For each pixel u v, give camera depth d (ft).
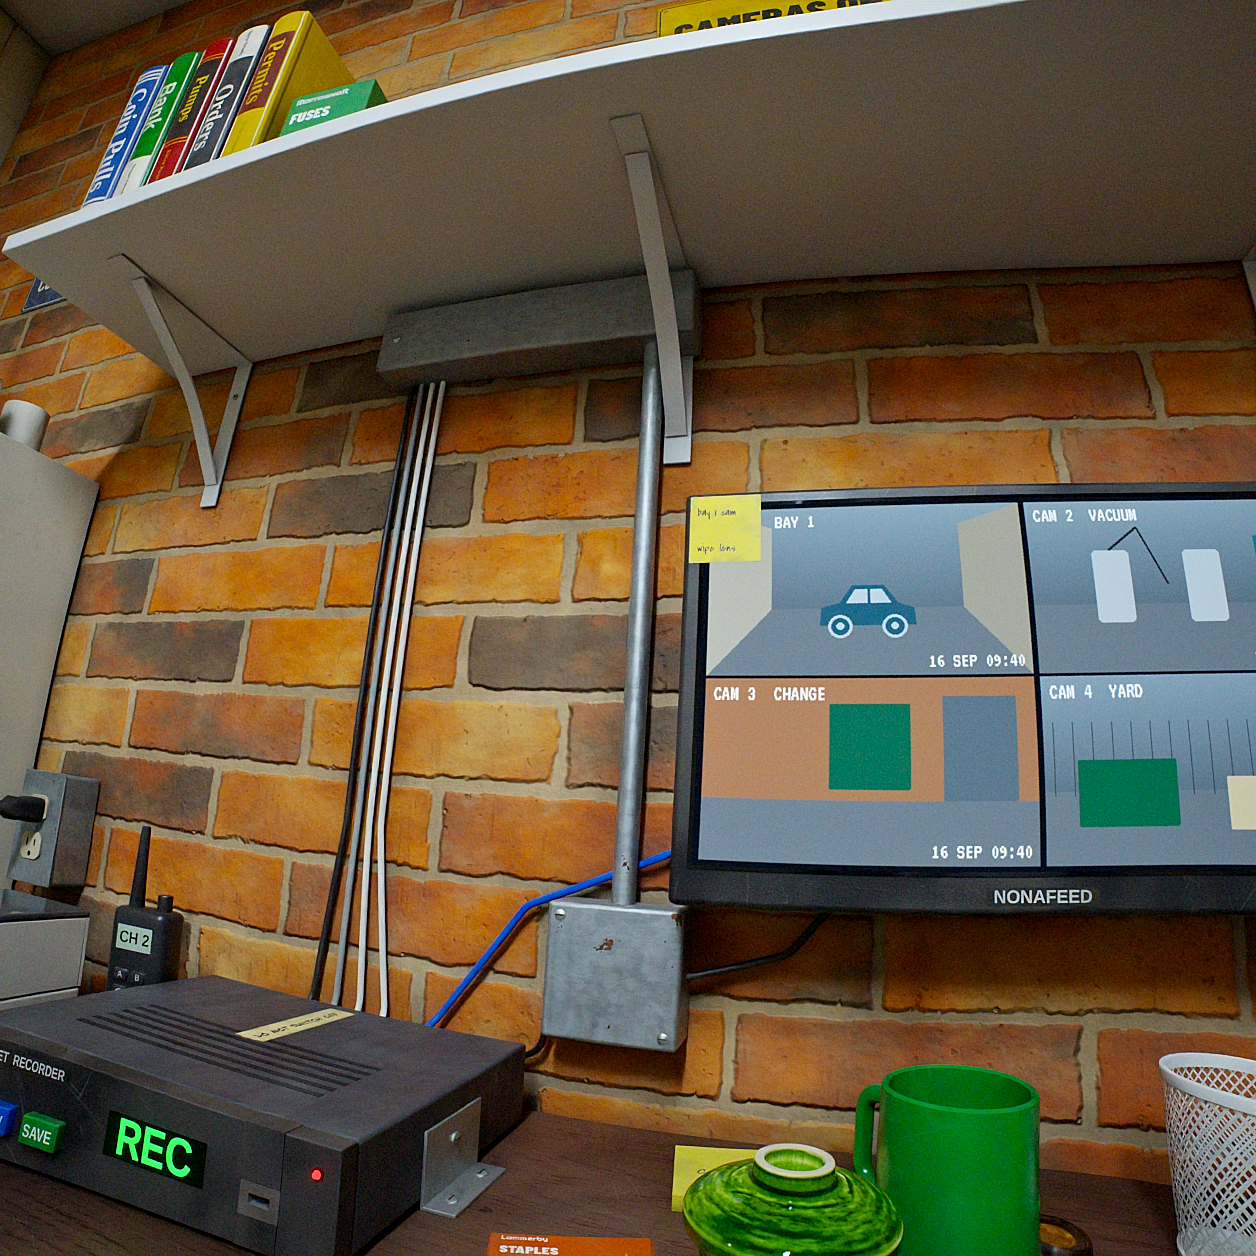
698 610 1.726
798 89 1.557
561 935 1.732
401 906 2.013
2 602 2.434
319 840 2.137
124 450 2.902
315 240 2.131
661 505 2.137
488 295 2.387
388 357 2.394
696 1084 1.683
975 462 1.924
